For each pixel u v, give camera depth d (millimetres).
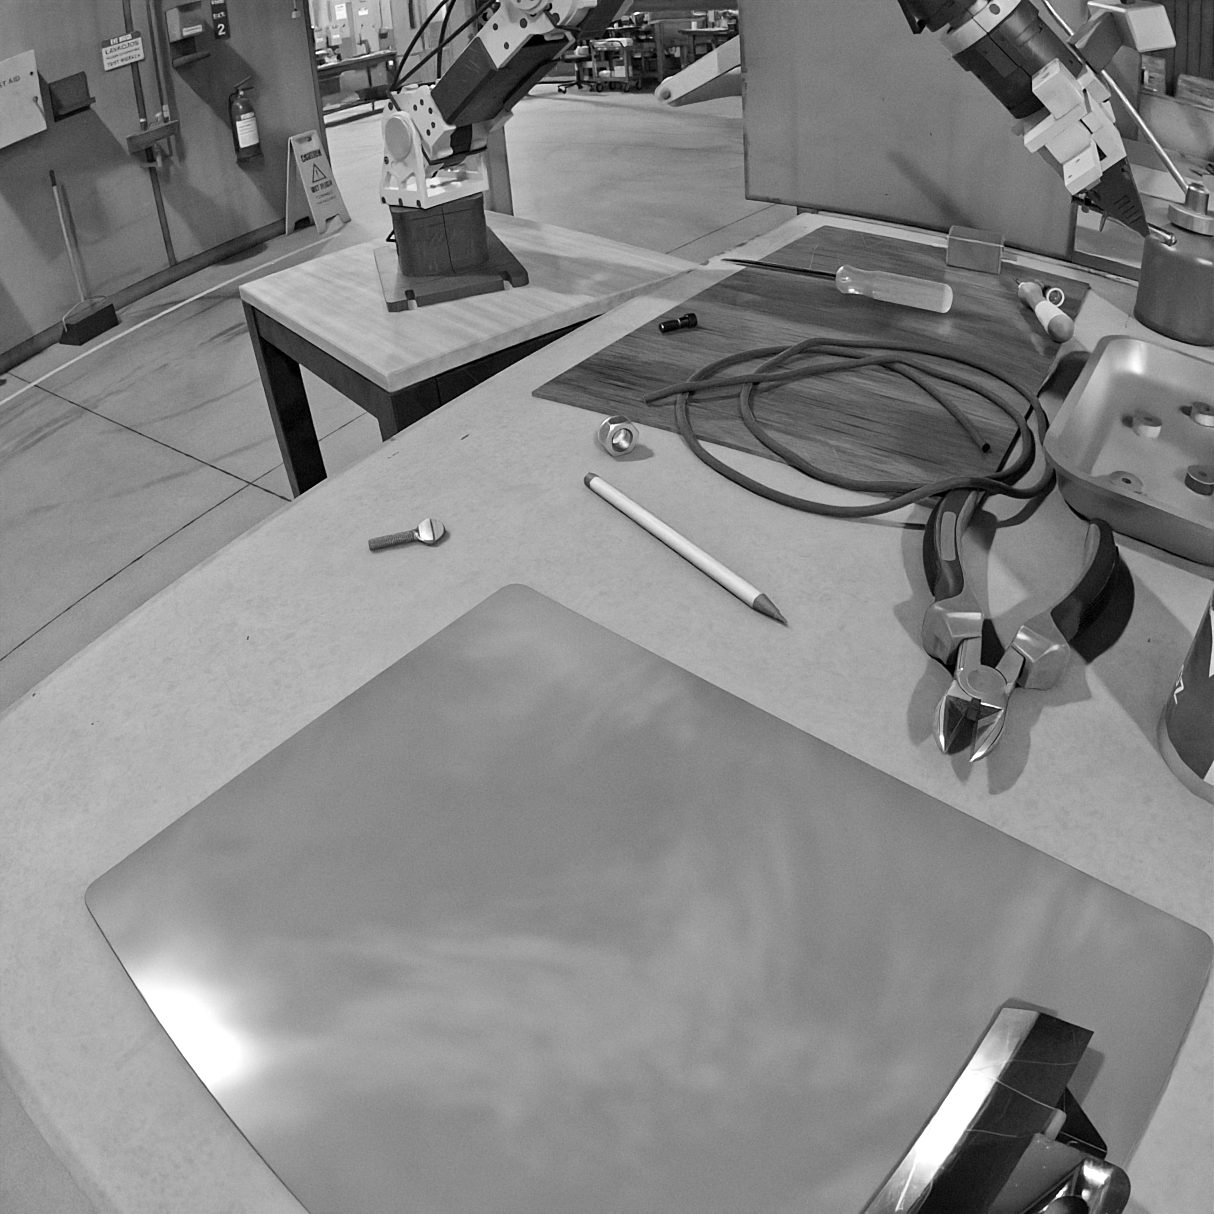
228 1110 200
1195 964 210
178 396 2915
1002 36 353
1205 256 546
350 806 293
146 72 3583
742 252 762
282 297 807
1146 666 320
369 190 5570
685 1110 202
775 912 251
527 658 348
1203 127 1483
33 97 2979
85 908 258
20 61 2837
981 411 492
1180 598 351
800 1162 187
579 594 384
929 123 800
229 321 3540
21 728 331
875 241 777
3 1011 219
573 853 274
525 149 6266
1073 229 772
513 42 562
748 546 403
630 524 423
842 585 377
